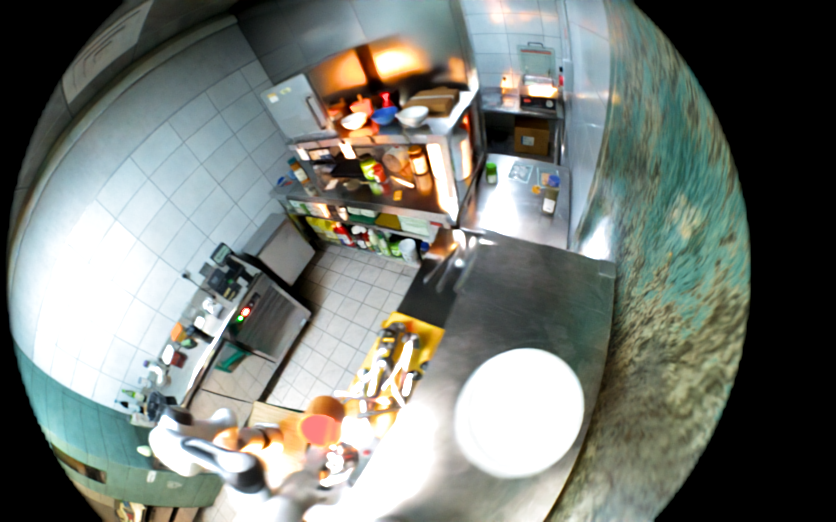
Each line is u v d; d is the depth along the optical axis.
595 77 0.518
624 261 0.348
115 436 0.923
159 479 1.005
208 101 1.445
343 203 1.770
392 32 1.092
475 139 1.472
